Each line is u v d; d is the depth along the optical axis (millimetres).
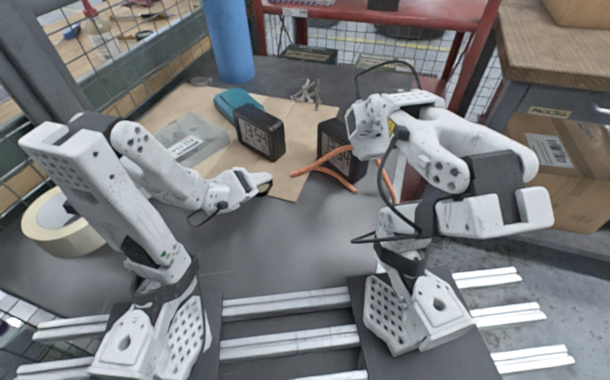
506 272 391
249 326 375
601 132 1222
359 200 507
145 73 794
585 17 918
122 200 216
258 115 536
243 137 591
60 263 444
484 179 179
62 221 489
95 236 447
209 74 827
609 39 882
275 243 455
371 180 538
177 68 901
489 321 351
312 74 809
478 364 317
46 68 507
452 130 228
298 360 348
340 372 339
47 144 186
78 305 400
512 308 360
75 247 436
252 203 510
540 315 354
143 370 268
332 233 464
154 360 286
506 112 918
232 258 440
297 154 585
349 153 492
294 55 1286
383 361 321
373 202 503
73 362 335
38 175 602
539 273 1352
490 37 1254
